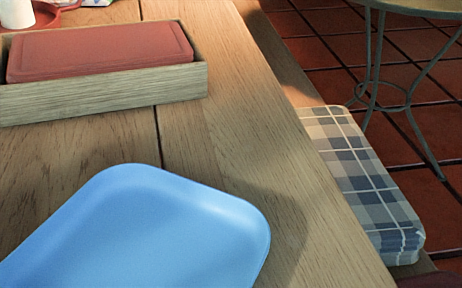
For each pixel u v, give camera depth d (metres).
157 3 0.816
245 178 0.453
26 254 0.357
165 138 0.501
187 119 0.531
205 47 0.683
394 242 0.716
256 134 0.512
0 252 0.375
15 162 0.463
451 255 1.332
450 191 1.547
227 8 0.809
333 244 0.391
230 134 0.511
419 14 0.973
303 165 0.472
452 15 0.960
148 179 0.435
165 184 0.428
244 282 0.355
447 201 1.503
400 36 2.526
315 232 0.400
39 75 0.506
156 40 0.574
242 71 0.628
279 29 2.555
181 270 0.363
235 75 0.618
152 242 0.384
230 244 0.384
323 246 0.388
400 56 2.331
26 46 0.548
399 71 2.203
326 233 0.400
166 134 0.507
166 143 0.494
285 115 0.545
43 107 0.508
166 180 0.425
